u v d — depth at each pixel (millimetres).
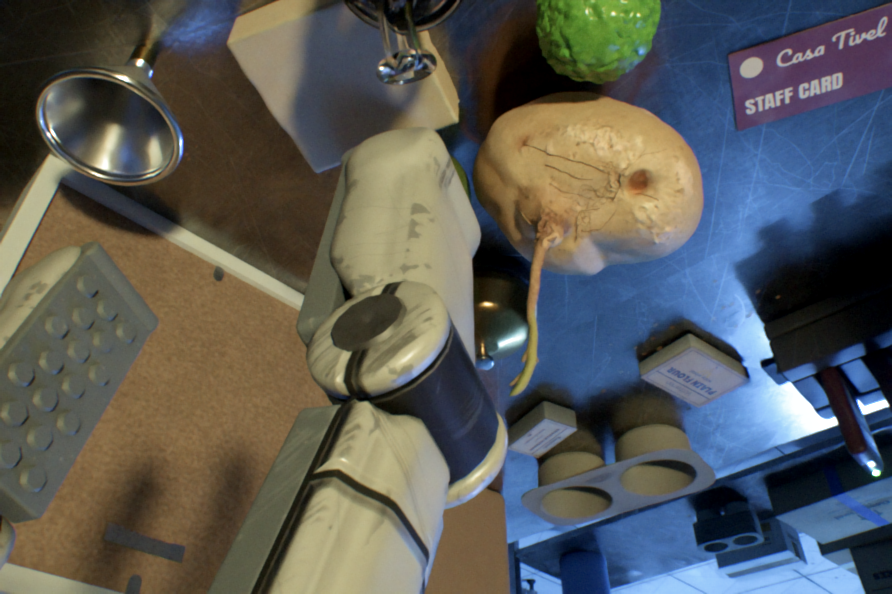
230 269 526
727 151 462
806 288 609
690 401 704
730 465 2731
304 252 530
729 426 770
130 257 476
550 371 697
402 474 53
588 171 368
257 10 390
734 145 458
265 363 512
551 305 573
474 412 61
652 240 377
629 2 334
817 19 396
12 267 412
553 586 3651
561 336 657
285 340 535
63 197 462
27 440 84
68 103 375
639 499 802
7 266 410
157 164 391
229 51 411
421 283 62
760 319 639
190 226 511
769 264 587
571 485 779
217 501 437
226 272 527
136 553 390
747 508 2377
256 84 395
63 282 96
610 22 333
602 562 2700
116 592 369
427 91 398
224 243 524
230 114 443
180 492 423
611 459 822
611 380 708
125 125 399
